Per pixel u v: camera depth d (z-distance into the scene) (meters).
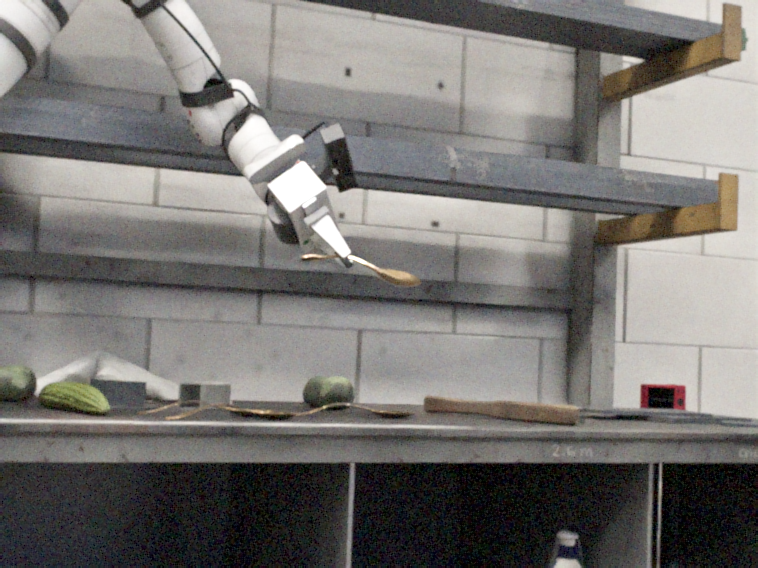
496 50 2.254
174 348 1.972
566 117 2.311
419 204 2.171
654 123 2.398
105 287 1.930
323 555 1.438
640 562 1.547
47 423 1.211
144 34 1.976
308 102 2.091
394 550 2.009
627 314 2.348
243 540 1.786
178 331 1.976
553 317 2.278
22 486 1.766
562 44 2.035
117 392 1.510
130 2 1.448
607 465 1.635
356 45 2.134
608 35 1.967
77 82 1.927
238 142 1.508
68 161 1.915
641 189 1.949
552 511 1.767
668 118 2.413
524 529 1.844
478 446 1.432
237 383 2.013
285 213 1.446
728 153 2.473
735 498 2.058
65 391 1.399
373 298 2.124
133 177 1.957
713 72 2.467
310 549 1.486
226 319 2.011
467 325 2.200
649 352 2.368
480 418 1.663
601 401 2.207
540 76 2.291
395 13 1.892
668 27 1.955
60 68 1.917
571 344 2.269
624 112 2.368
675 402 2.070
